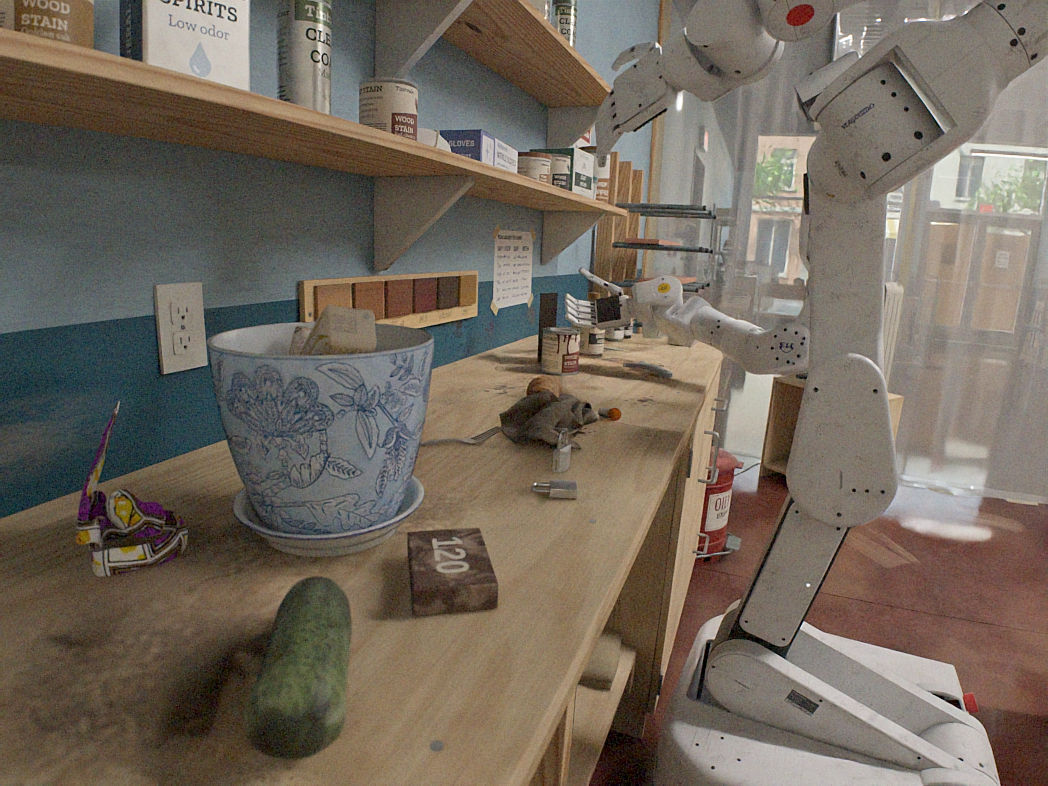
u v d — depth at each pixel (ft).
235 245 2.618
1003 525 8.552
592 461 2.643
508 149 3.810
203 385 2.557
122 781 0.929
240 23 1.849
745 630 3.299
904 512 9.007
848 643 3.906
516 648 1.376
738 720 3.220
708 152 20.115
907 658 3.732
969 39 1.700
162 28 1.654
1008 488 10.082
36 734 0.996
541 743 1.181
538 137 5.769
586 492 2.302
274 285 2.876
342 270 3.342
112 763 0.962
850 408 2.667
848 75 1.964
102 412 2.127
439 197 3.334
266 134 2.075
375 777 1.000
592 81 4.860
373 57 3.307
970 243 30.777
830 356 2.690
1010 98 19.584
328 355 1.498
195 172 2.363
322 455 1.578
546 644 1.395
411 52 3.213
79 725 1.035
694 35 2.117
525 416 3.029
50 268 1.876
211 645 1.312
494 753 1.069
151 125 1.868
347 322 1.531
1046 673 5.201
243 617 1.425
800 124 32.642
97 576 1.538
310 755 0.990
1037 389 19.413
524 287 5.926
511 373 4.392
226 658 1.273
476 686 1.245
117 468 2.210
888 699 3.326
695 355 5.528
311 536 1.636
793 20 1.935
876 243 2.608
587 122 5.766
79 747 0.985
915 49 1.797
